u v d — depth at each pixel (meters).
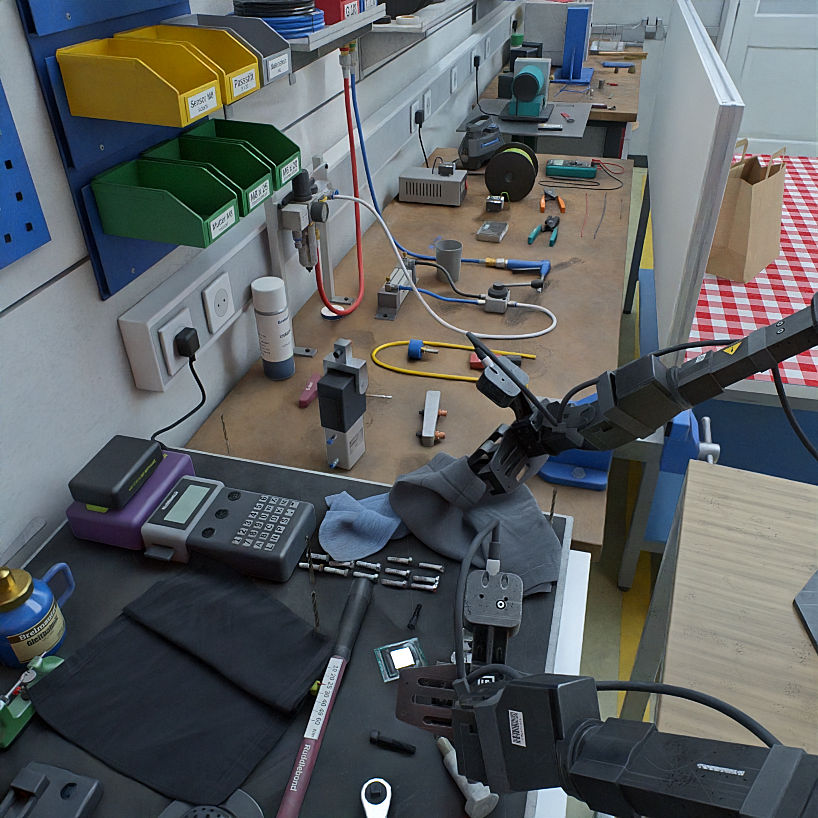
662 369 0.726
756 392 1.680
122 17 1.019
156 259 1.155
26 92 0.882
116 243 1.055
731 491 0.991
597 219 2.190
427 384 1.471
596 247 2.019
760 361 0.664
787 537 0.920
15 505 0.964
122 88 0.891
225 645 0.832
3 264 0.861
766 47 4.796
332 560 0.954
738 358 0.676
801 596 0.832
